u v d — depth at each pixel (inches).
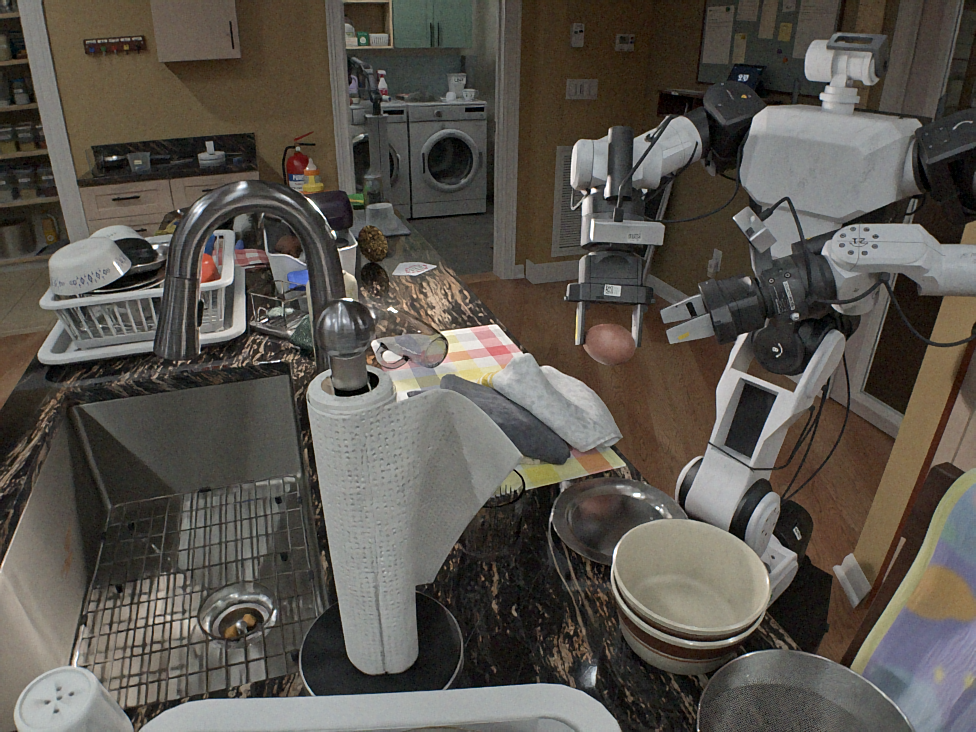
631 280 34.97
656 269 161.06
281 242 57.97
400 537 19.44
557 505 31.14
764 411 48.81
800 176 40.63
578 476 33.80
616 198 33.82
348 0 201.40
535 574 27.58
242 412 46.41
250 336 49.34
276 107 133.32
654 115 151.08
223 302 51.61
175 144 129.08
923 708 28.11
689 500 51.07
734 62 121.98
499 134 154.36
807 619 61.31
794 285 31.53
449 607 25.89
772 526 49.84
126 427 43.91
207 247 53.21
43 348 44.58
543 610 25.79
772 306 32.43
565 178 156.69
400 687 21.64
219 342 47.78
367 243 64.83
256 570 41.32
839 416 108.69
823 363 45.61
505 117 150.32
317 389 17.68
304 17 127.22
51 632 32.40
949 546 26.62
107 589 38.00
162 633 36.39
